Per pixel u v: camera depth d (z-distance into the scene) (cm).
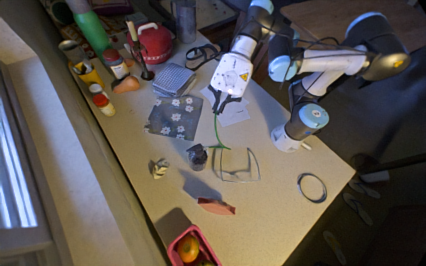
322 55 37.1
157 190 56.8
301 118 53.2
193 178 59.7
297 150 68.7
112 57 67.2
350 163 149.4
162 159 62.1
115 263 31.7
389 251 103.5
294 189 60.9
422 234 97.0
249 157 65.4
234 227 53.4
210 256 48.9
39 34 77.7
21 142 38.3
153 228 58.0
